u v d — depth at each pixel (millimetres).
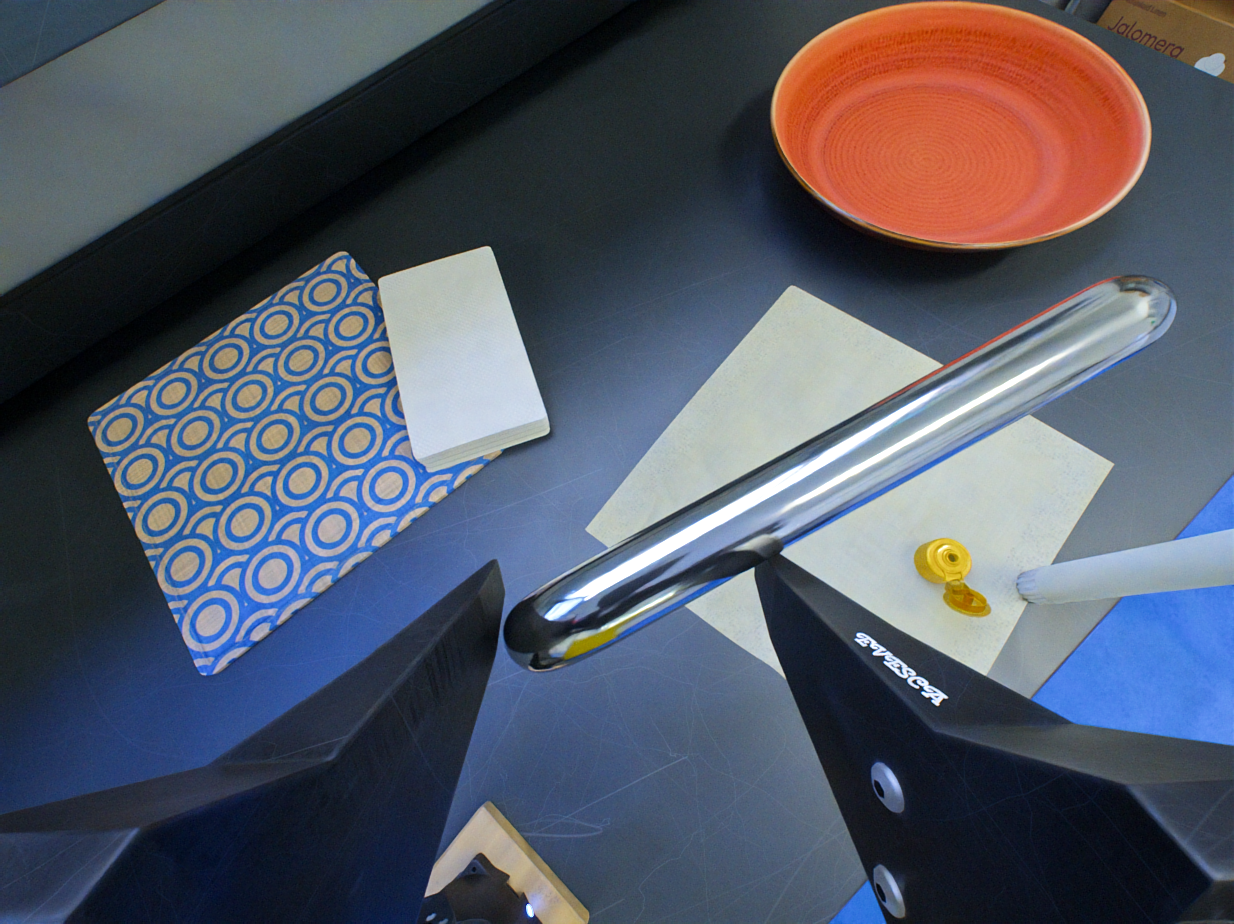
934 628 299
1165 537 306
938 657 68
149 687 331
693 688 301
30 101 331
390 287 394
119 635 346
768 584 102
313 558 348
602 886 271
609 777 289
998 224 379
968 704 59
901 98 438
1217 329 349
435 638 82
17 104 329
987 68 424
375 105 448
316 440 381
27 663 345
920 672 65
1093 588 250
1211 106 418
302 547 351
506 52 489
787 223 417
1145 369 344
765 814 276
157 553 360
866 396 355
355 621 334
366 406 387
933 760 57
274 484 371
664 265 413
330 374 401
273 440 384
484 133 489
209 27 360
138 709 327
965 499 324
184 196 408
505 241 438
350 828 62
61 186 369
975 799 51
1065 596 270
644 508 342
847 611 81
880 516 325
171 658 337
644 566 91
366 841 65
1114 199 334
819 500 92
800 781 279
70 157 361
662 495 344
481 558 341
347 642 329
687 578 91
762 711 293
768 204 426
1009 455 331
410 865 75
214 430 392
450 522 352
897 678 65
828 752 83
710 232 421
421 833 78
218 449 386
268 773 54
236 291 447
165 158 395
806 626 85
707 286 402
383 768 68
